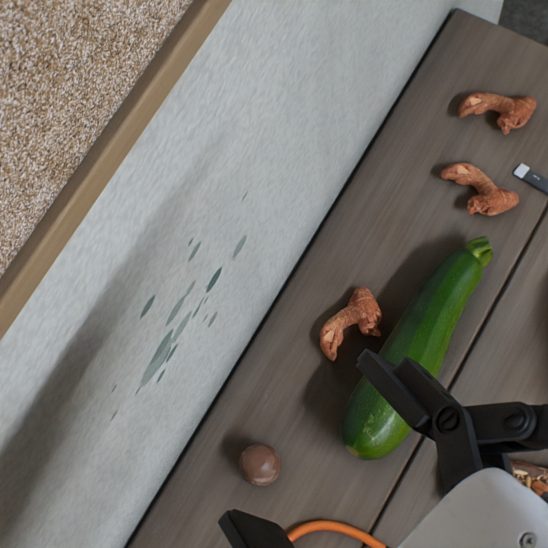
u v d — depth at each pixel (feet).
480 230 2.702
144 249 1.665
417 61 2.887
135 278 1.692
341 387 2.589
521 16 6.139
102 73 1.177
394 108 2.913
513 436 1.038
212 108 1.636
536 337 2.593
